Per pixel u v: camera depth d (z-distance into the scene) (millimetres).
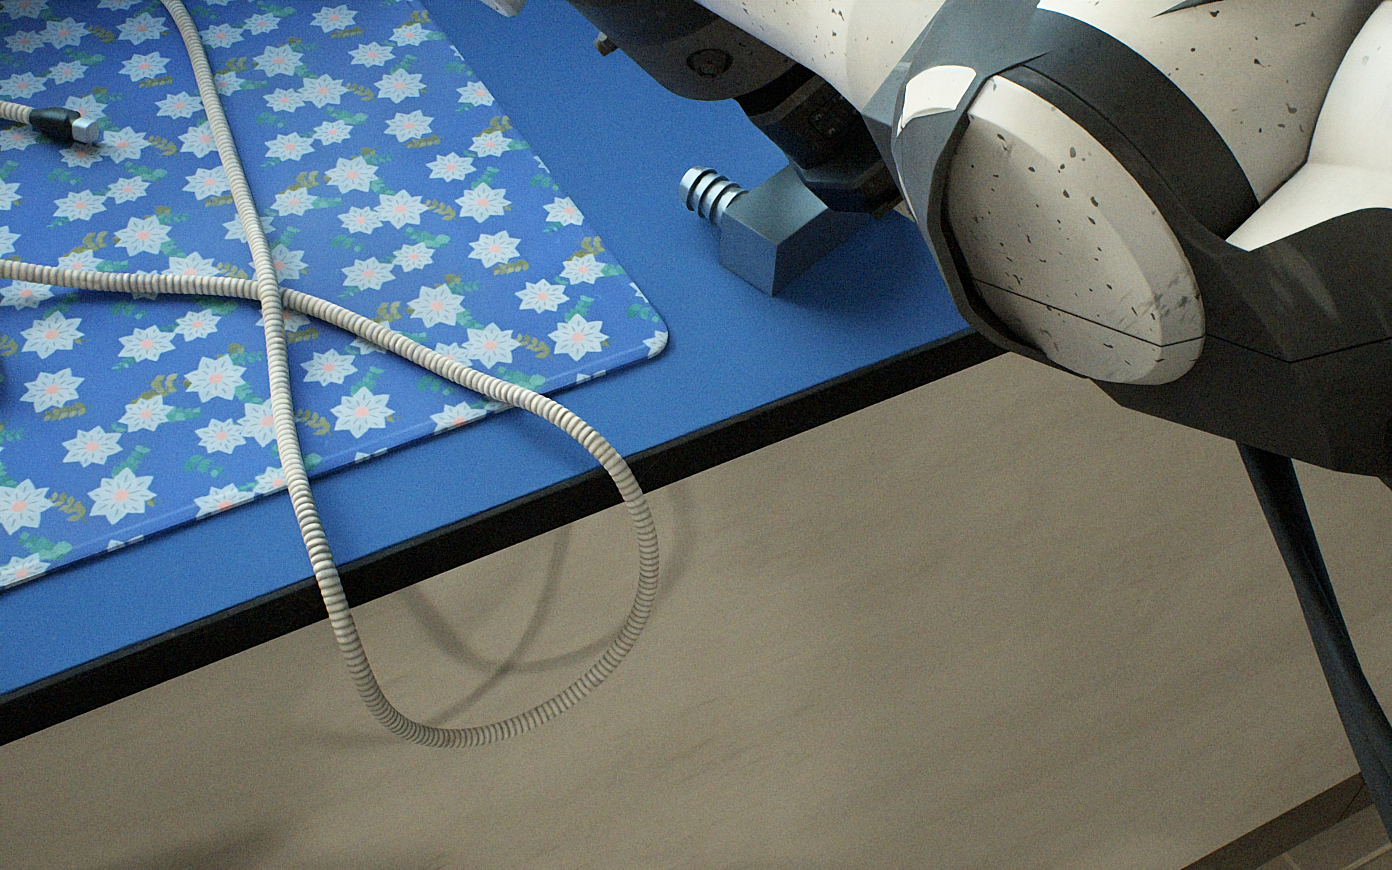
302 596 563
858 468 719
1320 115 291
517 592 655
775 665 809
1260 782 1399
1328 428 296
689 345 647
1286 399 299
